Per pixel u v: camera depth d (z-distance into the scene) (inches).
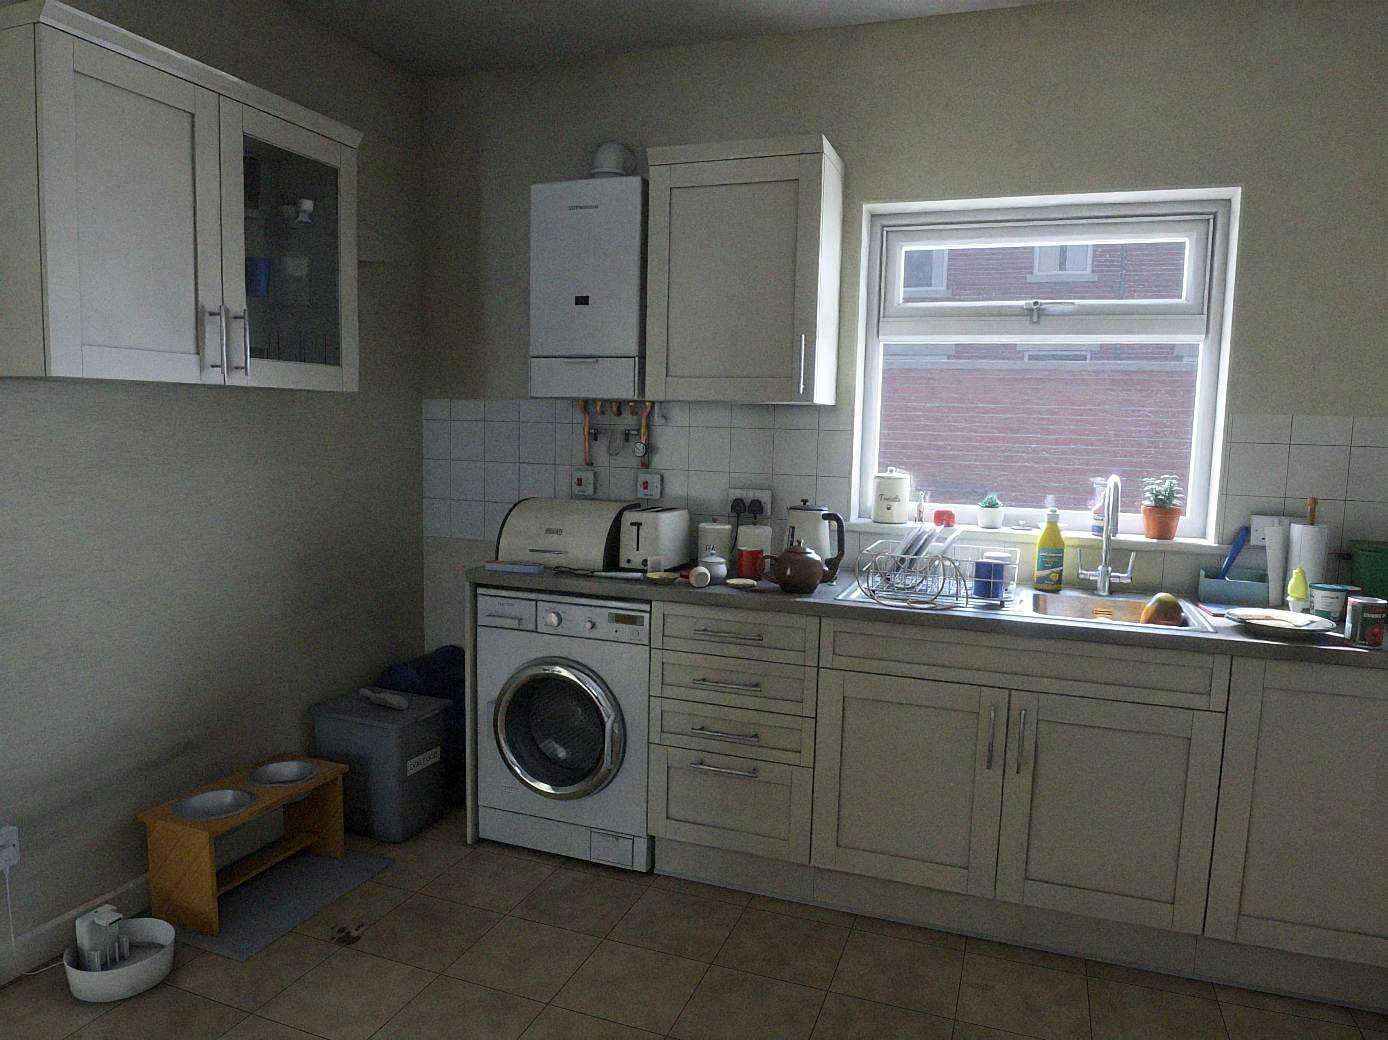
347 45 119.47
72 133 74.09
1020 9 105.61
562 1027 81.30
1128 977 90.45
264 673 113.25
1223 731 85.04
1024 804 92.04
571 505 119.00
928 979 89.79
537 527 116.47
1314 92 96.34
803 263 105.10
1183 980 89.97
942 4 105.97
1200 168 100.87
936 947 95.48
